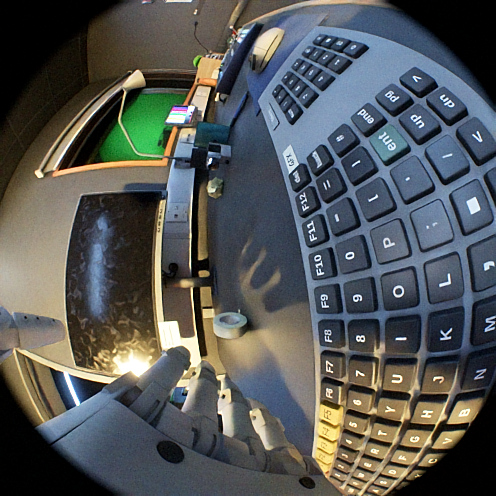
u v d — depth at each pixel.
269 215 0.180
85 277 0.270
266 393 0.176
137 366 0.268
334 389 0.058
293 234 0.140
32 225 0.269
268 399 0.169
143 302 0.329
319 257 0.080
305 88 0.078
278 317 0.161
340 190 0.068
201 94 0.868
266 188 0.186
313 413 0.090
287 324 0.145
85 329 0.231
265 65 0.157
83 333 0.224
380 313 0.051
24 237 0.225
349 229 0.066
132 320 0.304
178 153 0.655
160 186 0.647
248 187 0.240
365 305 0.055
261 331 0.197
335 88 0.058
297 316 0.132
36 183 0.279
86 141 0.537
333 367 0.063
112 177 0.549
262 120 0.191
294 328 0.134
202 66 0.712
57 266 0.345
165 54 0.664
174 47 0.611
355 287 0.060
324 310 0.075
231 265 0.326
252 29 0.161
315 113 0.078
